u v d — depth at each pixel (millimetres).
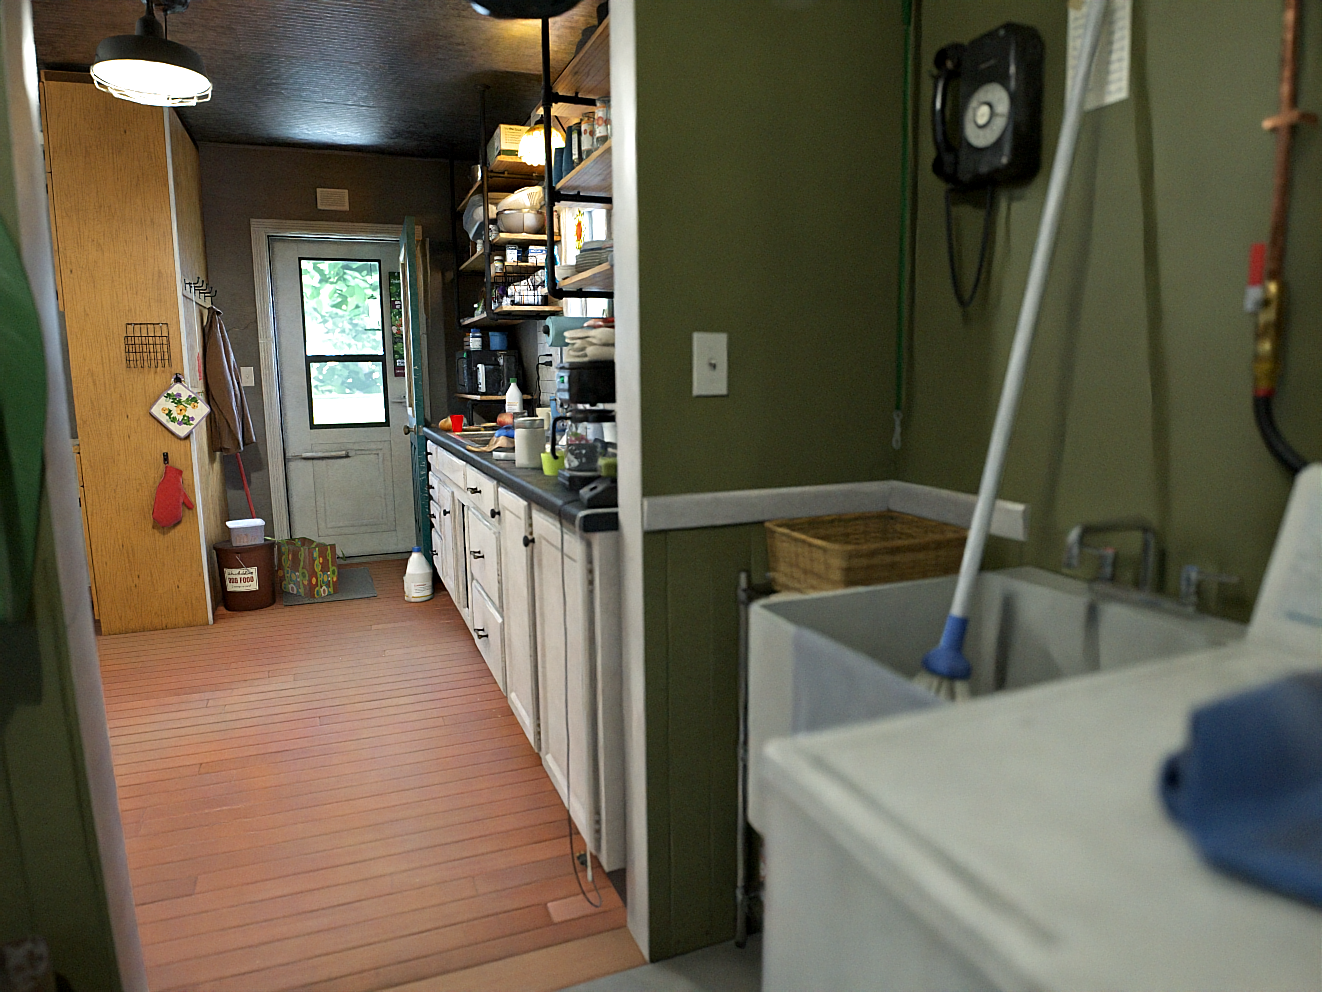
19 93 1105
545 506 1881
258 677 3264
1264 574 1020
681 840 1644
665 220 1449
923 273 1580
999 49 1269
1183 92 1069
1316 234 933
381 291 5245
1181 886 410
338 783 2405
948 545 1390
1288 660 728
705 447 1541
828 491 1638
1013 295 1375
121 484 3733
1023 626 1279
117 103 3514
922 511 1615
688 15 1412
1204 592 1097
